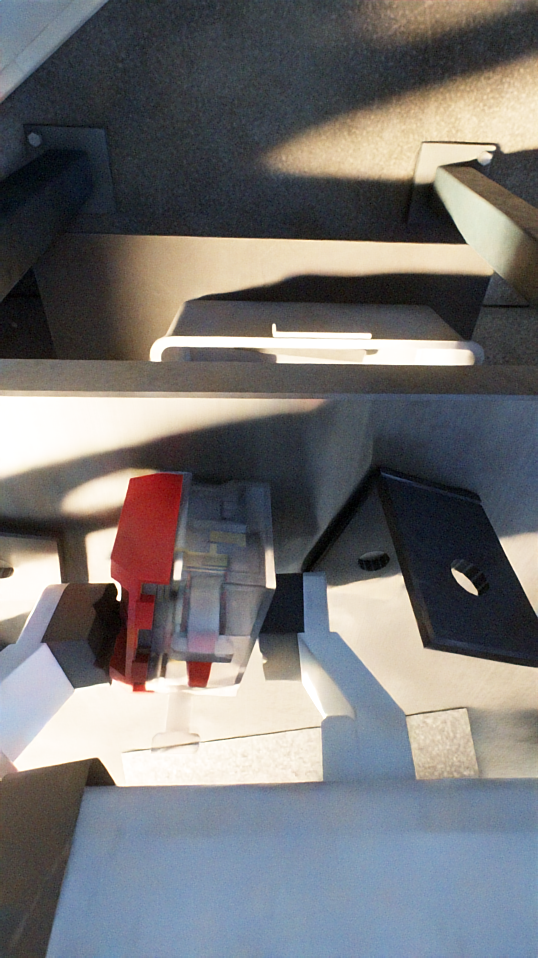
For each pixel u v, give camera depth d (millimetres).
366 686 87
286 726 193
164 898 59
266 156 807
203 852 62
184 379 94
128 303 734
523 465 107
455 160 816
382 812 65
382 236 900
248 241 687
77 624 104
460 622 80
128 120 765
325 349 769
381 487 101
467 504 107
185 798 68
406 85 757
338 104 767
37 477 102
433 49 730
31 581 119
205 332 637
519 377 101
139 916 58
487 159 807
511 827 62
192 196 839
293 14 696
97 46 706
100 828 66
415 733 190
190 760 197
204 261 701
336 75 744
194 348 783
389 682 173
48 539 110
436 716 190
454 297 758
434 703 186
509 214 612
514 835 61
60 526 112
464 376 100
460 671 170
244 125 778
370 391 94
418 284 741
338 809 65
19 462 99
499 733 210
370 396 94
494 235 632
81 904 59
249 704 178
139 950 56
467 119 790
